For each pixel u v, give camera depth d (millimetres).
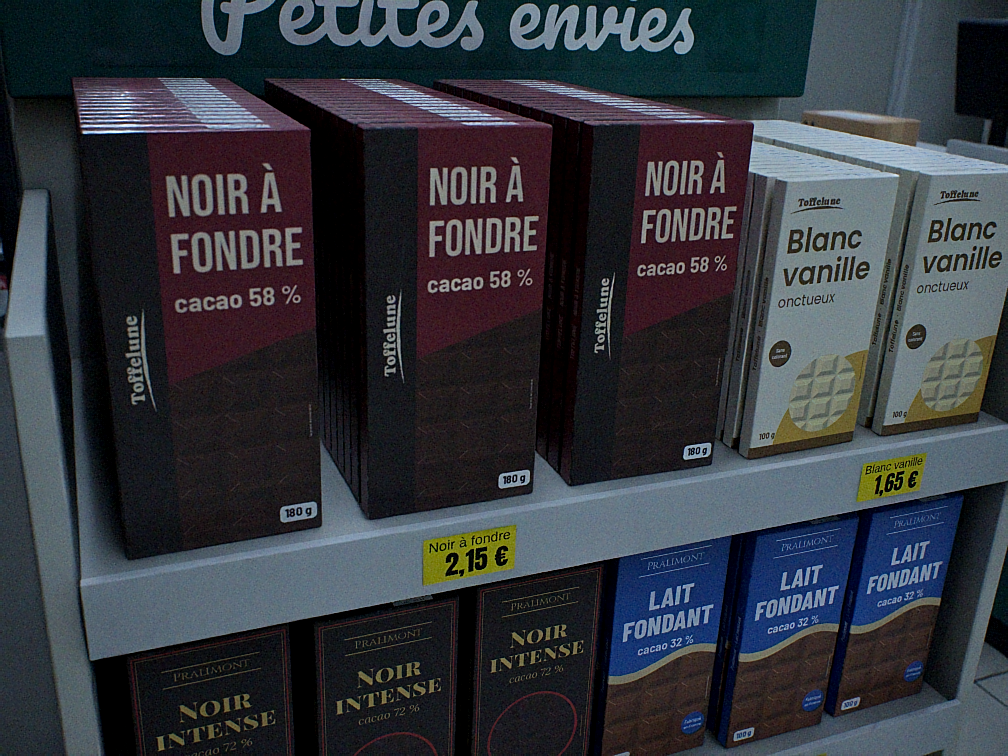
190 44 636
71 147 658
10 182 1374
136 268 419
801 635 664
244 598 465
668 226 514
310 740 568
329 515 510
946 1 4246
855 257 569
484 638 567
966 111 2235
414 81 701
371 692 543
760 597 636
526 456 529
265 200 431
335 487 538
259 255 438
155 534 463
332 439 564
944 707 716
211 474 464
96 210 405
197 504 466
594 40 741
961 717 738
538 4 715
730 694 663
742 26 785
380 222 454
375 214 451
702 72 786
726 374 599
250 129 419
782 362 574
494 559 513
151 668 491
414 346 482
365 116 473
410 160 449
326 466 561
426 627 542
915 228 586
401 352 480
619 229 504
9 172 1369
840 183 546
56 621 440
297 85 606
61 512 424
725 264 535
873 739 695
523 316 499
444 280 476
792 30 804
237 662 509
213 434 458
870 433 634
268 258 440
